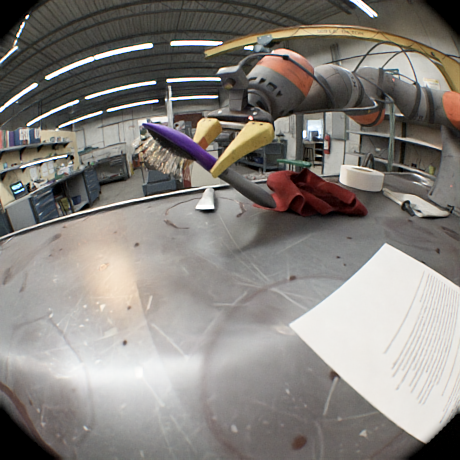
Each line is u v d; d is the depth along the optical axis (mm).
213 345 117
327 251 214
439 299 97
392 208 332
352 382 71
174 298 160
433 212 277
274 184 363
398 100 326
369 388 62
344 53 1950
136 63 3777
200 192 471
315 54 2561
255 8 1806
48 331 96
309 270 186
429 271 139
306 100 376
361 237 235
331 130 3096
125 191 4311
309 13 1712
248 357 106
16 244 245
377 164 2345
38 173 2028
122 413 56
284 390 80
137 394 74
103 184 5867
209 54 1902
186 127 1530
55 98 3484
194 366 100
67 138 3070
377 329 103
